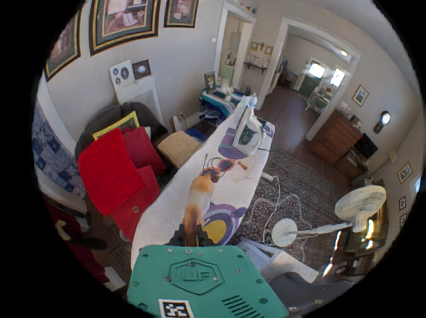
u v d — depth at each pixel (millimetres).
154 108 1056
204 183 215
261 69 2154
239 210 434
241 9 1042
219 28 1120
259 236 935
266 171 1599
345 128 1321
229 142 716
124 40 417
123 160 377
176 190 453
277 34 1476
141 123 730
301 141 2242
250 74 2375
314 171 1697
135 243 209
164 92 1178
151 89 900
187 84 1413
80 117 376
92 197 205
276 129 2368
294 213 1151
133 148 508
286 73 4932
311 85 4427
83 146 312
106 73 468
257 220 1083
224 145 693
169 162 763
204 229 356
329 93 3849
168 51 880
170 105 1373
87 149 269
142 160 552
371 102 895
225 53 2509
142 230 271
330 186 1474
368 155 1189
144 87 820
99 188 245
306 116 3204
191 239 107
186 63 1179
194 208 170
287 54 4277
